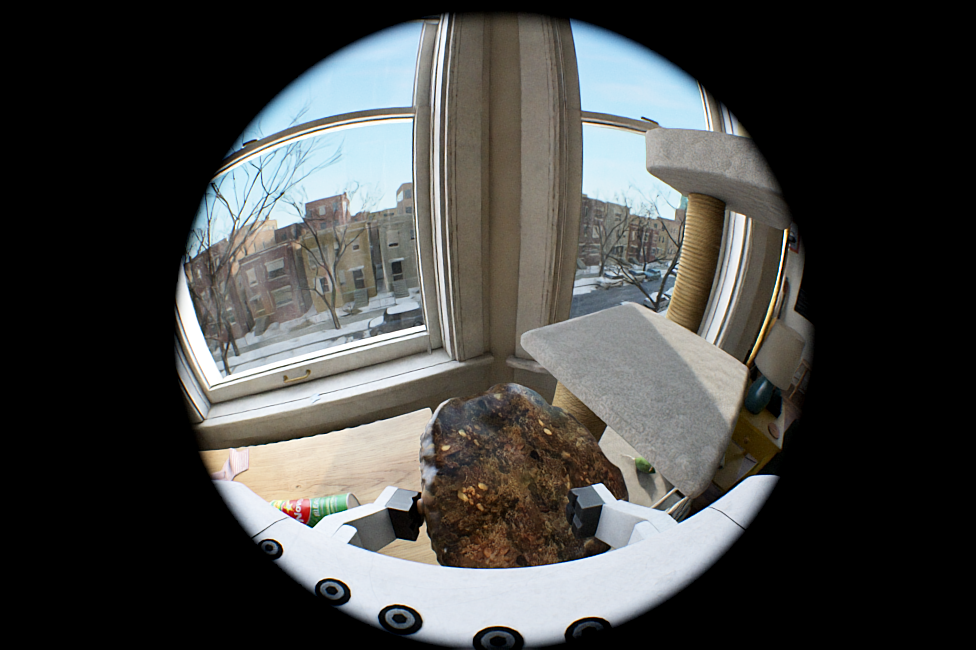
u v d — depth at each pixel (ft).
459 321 2.455
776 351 1.316
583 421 0.881
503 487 0.263
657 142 0.677
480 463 0.283
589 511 0.205
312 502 0.718
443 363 2.669
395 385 2.318
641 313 1.129
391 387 2.301
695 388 0.597
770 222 0.588
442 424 0.312
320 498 0.769
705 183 0.668
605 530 0.190
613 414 0.582
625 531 0.167
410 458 1.293
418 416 1.614
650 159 0.775
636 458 1.295
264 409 1.677
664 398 0.582
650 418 0.528
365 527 0.168
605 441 1.531
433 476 0.242
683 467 0.379
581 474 0.324
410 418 1.591
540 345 0.883
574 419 0.435
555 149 1.603
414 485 1.126
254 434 1.649
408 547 0.775
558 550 0.201
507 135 1.694
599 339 0.897
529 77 1.250
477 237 2.142
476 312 2.517
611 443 1.508
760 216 0.625
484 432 0.337
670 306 1.378
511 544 0.196
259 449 1.017
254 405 1.676
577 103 1.595
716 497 2.103
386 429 1.478
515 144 1.724
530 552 0.191
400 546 0.771
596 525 0.202
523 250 2.160
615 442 1.511
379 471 1.173
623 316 1.092
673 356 0.772
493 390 0.425
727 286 1.677
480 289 2.415
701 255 1.033
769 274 1.260
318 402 1.953
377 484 1.090
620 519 0.178
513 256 2.283
